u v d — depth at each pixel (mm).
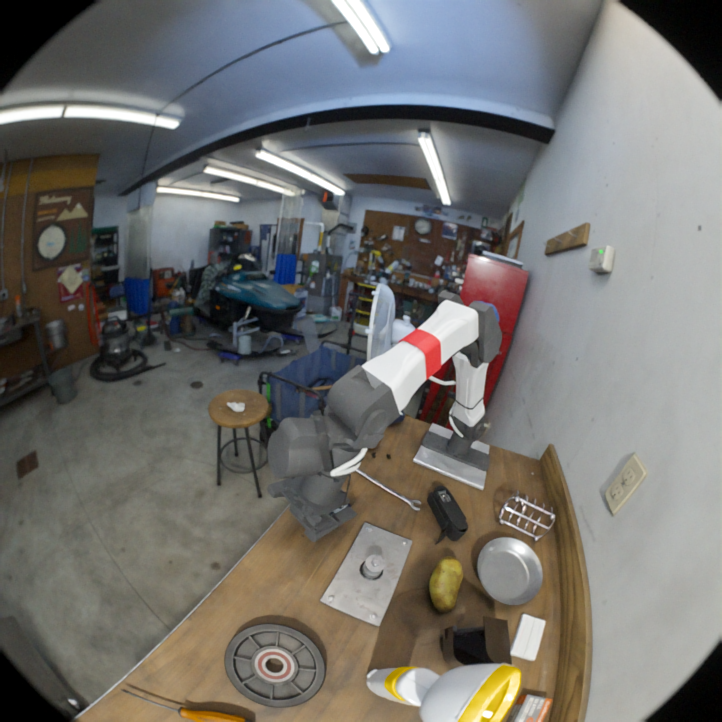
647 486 215
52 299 1526
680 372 197
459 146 1759
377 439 307
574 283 735
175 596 683
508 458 673
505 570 341
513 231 2287
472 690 69
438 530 443
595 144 426
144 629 457
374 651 222
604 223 488
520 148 1379
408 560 379
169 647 147
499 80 681
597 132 381
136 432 1521
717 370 108
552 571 327
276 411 1660
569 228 795
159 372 2346
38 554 367
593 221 564
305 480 344
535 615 247
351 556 370
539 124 854
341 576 333
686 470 138
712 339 120
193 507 1170
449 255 4613
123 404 1739
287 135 2018
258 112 1457
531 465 647
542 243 1220
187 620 200
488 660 179
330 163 2930
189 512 1132
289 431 274
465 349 423
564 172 800
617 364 413
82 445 1180
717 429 93
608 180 411
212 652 170
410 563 373
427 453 648
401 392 314
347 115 1398
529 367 1119
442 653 215
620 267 419
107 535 769
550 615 237
